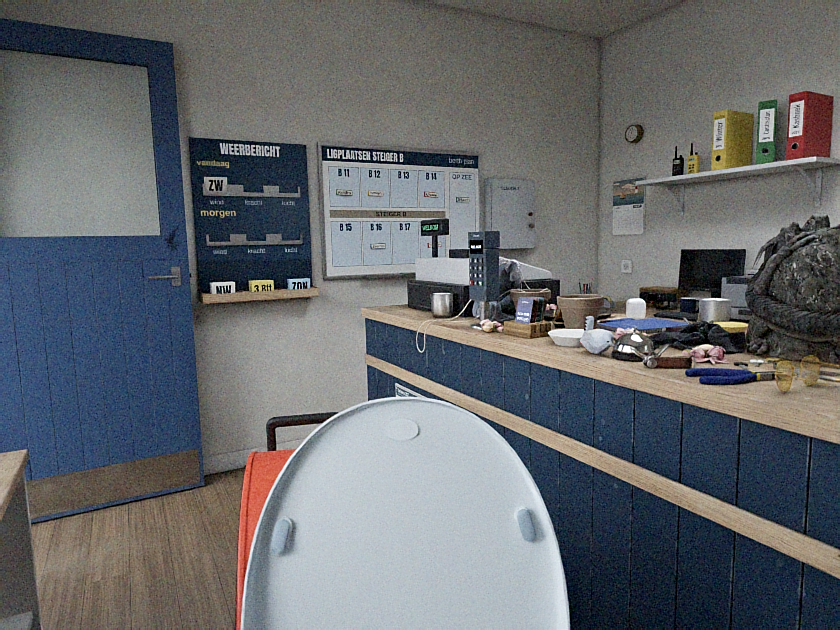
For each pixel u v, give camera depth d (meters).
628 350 1.092
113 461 2.532
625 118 3.734
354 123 3.091
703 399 0.896
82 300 2.414
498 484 0.689
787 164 2.603
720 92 3.142
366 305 3.228
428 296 1.996
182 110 2.682
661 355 1.144
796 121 2.568
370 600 0.678
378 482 0.683
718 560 0.908
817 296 1.035
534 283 1.924
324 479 0.681
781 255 1.093
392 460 0.685
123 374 2.520
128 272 2.493
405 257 3.299
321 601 0.676
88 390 2.457
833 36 2.635
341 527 0.680
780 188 2.897
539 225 3.766
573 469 1.195
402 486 0.684
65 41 2.300
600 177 3.966
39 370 2.360
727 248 3.176
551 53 3.678
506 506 0.688
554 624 0.686
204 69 2.710
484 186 3.527
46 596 1.897
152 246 2.531
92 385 2.463
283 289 2.916
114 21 2.518
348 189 3.094
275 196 2.894
